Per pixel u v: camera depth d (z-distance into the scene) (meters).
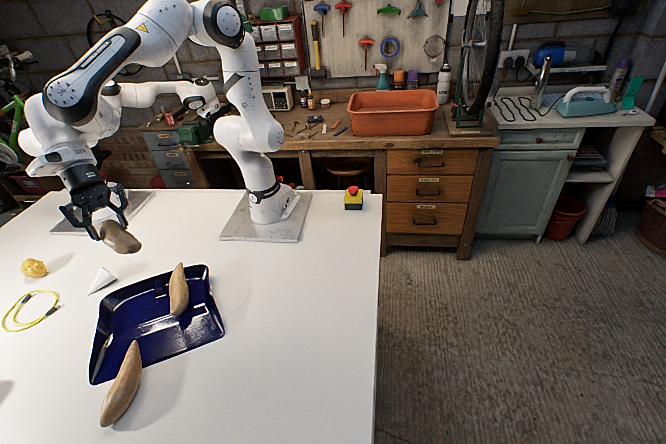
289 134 1.978
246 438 0.727
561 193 2.500
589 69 1.874
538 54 1.894
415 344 1.842
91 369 0.873
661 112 2.069
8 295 1.135
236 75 0.991
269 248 1.196
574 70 1.888
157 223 1.378
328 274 1.073
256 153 1.189
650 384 1.576
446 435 1.492
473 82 2.125
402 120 1.759
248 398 0.793
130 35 0.752
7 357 0.944
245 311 0.991
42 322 1.030
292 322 0.946
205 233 1.297
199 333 0.941
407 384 1.680
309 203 1.368
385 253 2.405
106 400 0.771
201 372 0.855
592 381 1.610
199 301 1.021
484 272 2.187
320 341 0.891
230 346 0.905
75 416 0.798
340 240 1.194
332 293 1.012
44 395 0.846
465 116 1.882
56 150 0.740
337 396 0.778
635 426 1.452
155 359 0.892
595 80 1.994
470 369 1.709
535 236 2.352
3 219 3.243
